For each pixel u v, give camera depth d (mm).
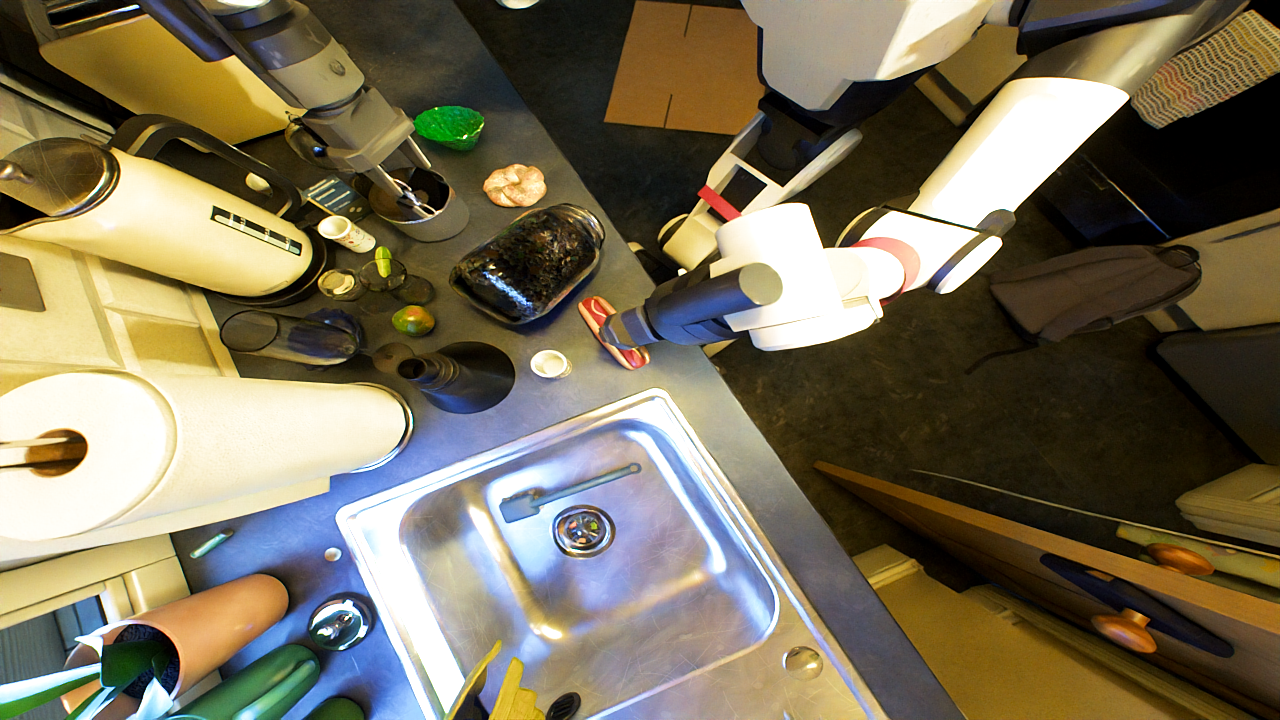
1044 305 1383
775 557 494
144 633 391
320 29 359
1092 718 654
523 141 634
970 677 796
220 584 464
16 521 248
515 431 535
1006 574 1057
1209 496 1294
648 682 483
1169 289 1170
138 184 374
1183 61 1010
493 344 562
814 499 1360
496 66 667
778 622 484
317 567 501
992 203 369
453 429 536
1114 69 299
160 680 346
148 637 390
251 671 428
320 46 360
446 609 507
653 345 559
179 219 404
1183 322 1397
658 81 1736
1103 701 672
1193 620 488
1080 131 327
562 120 1705
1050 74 317
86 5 458
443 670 477
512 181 598
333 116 411
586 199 610
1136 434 1395
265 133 627
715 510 575
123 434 259
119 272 490
